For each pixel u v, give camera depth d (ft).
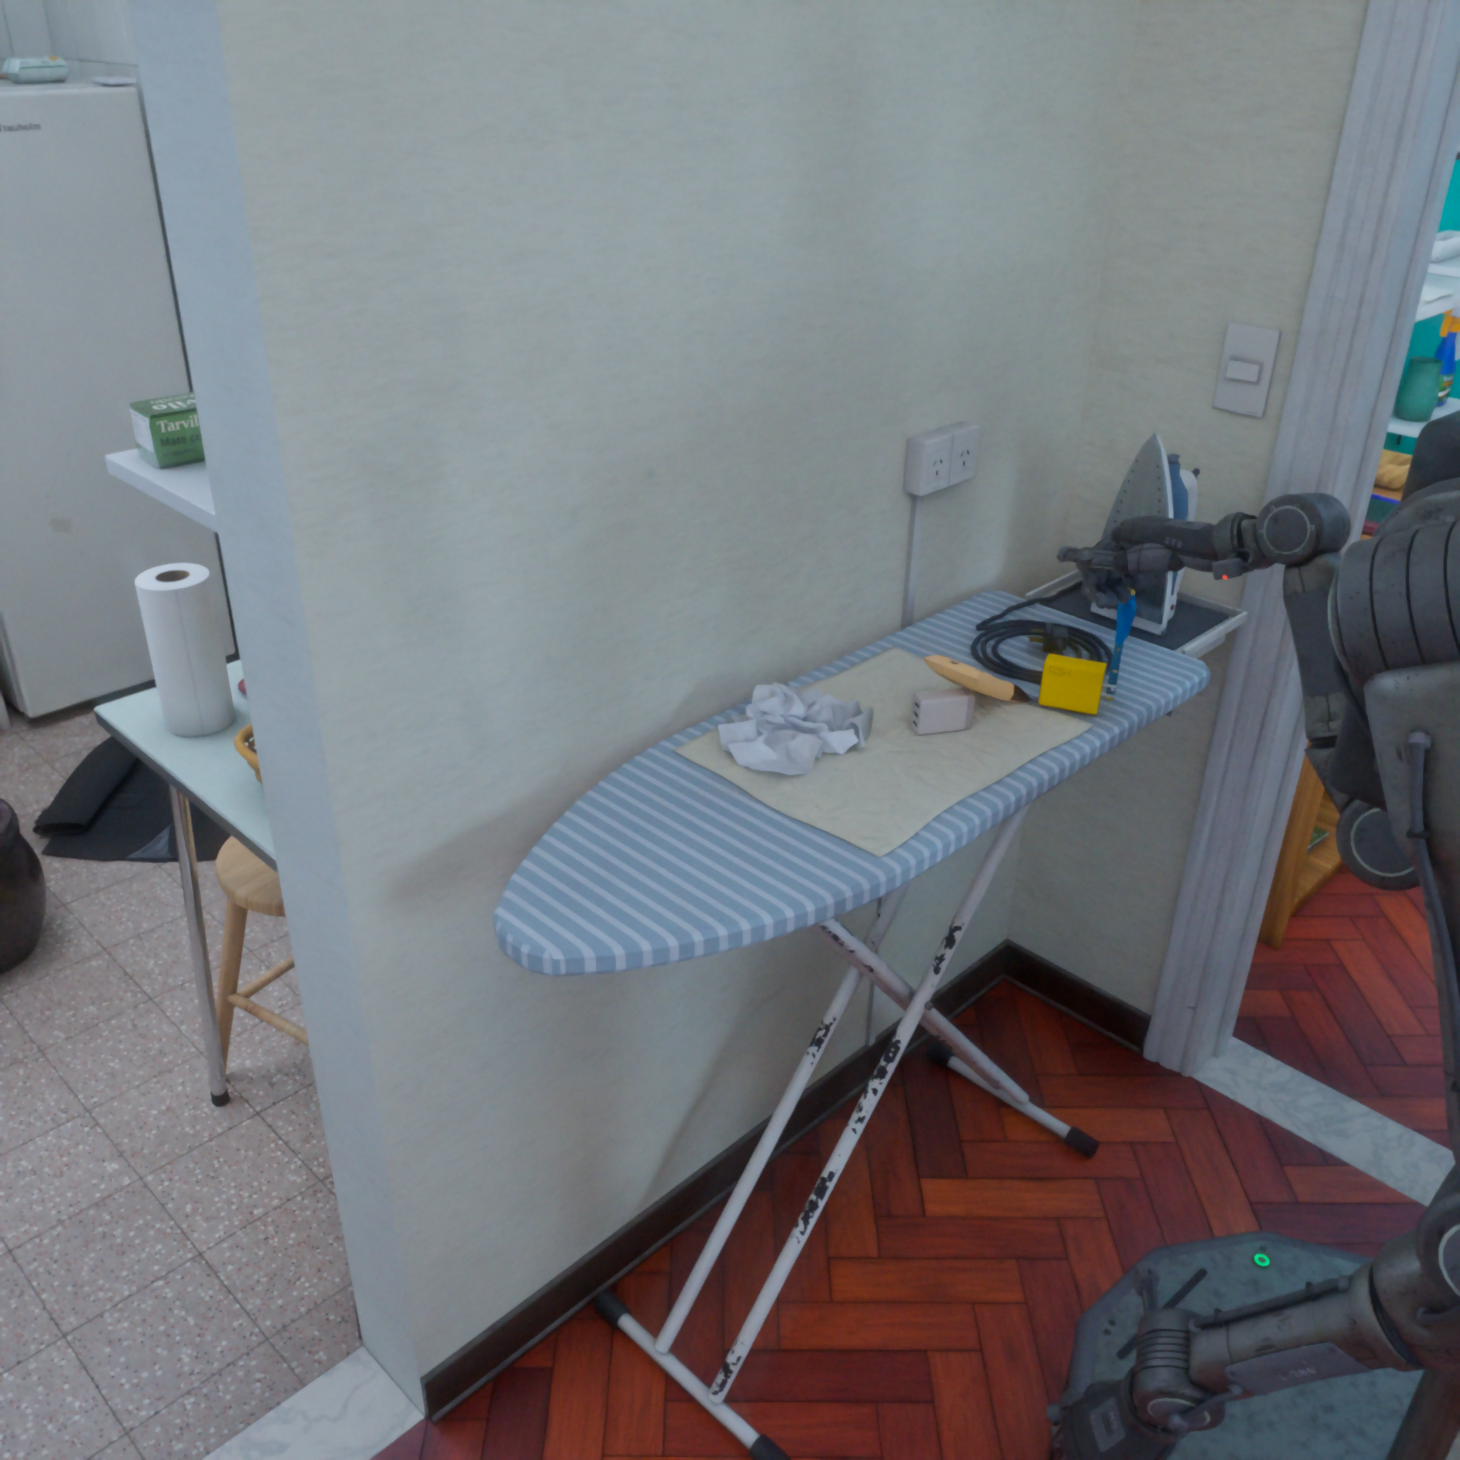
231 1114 7.257
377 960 4.611
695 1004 6.105
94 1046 7.701
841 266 5.061
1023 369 6.202
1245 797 6.776
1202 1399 3.486
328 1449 5.597
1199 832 6.993
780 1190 6.864
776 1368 5.970
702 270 4.566
